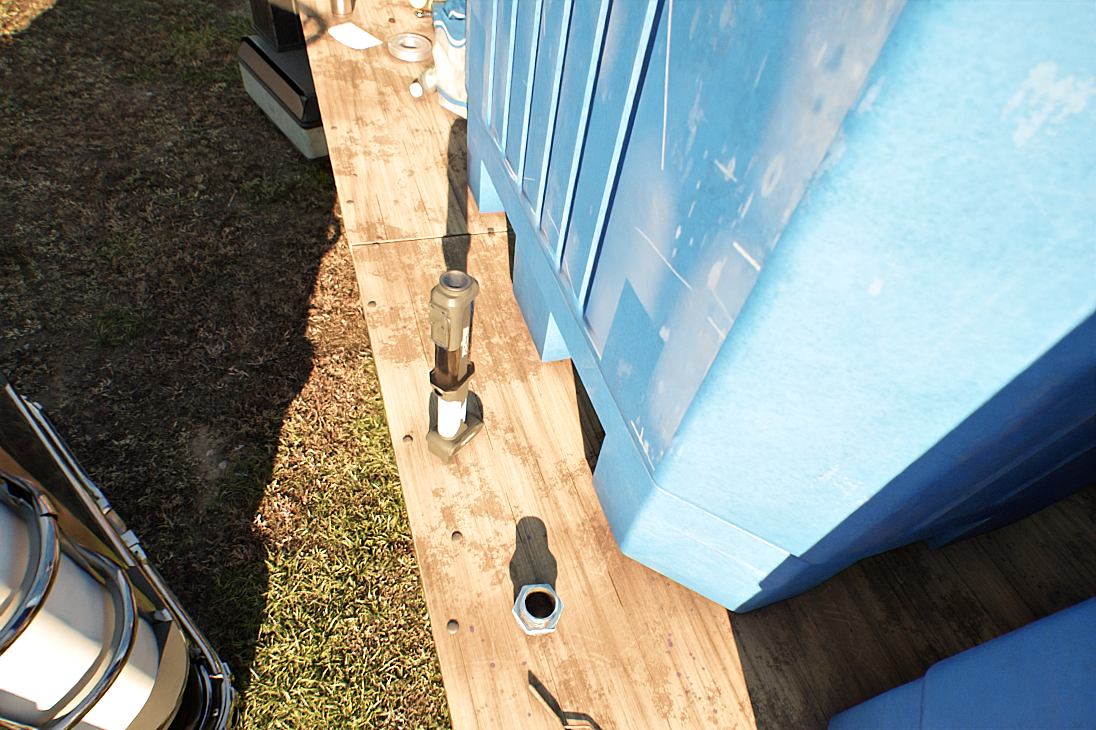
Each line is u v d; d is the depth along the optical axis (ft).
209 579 4.386
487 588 2.726
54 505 2.151
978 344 1.346
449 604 2.659
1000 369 1.363
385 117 4.968
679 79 1.679
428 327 3.634
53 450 3.683
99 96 7.793
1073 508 3.493
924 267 1.283
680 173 1.757
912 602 2.984
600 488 2.947
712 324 1.741
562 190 2.643
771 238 1.443
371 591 4.485
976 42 0.994
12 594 2.007
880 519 1.888
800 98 1.282
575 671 2.564
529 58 2.734
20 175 6.674
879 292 1.366
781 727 2.546
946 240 1.226
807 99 1.265
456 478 3.042
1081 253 1.135
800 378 1.634
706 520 2.345
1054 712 1.448
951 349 1.383
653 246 1.981
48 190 6.614
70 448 4.803
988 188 1.130
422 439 3.152
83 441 4.887
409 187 4.441
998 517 2.839
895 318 1.392
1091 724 1.342
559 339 3.383
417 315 3.680
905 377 1.487
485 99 3.516
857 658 2.773
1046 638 1.576
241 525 4.638
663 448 2.172
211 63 8.622
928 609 2.973
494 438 3.219
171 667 3.064
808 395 1.662
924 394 1.496
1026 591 3.114
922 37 1.025
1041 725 1.467
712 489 2.150
